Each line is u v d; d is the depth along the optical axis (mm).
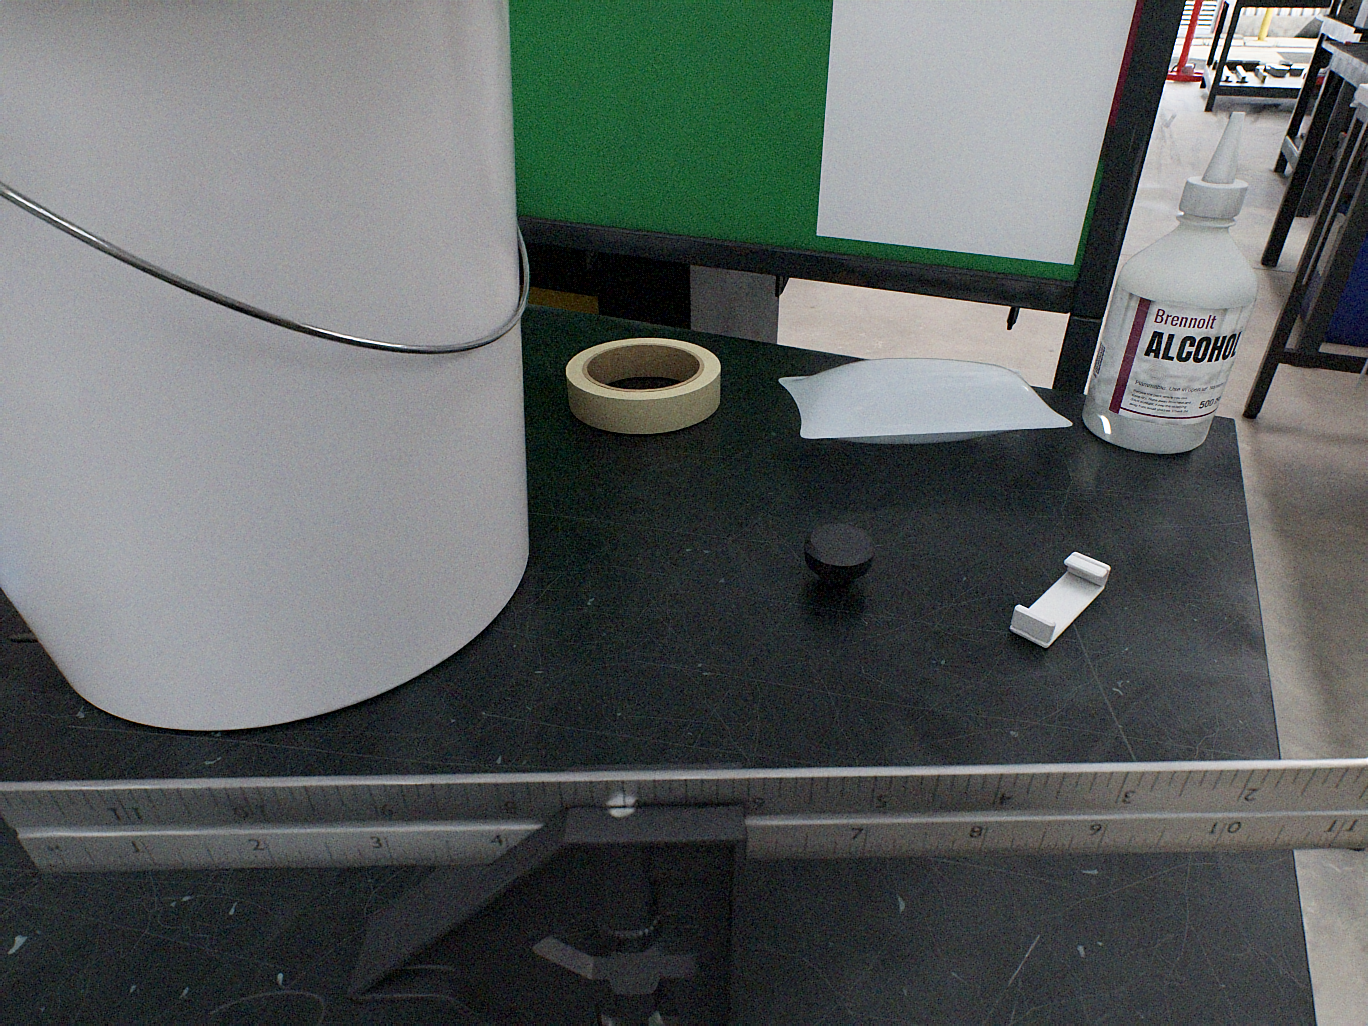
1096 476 496
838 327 3236
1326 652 1700
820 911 270
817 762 320
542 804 174
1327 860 1309
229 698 323
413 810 175
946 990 249
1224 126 7017
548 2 743
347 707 346
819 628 385
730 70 705
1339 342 3044
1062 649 372
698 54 710
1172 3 556
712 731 334
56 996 250
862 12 642
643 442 536
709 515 464
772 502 475
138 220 222
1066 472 500
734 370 629
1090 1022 241
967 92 639
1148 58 576
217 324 244
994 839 182
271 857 182
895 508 469
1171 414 498
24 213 214
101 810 173
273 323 234
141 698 325
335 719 341
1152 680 355
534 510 470
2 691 356
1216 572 417
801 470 505
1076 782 173
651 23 714
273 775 318
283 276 247
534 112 800
